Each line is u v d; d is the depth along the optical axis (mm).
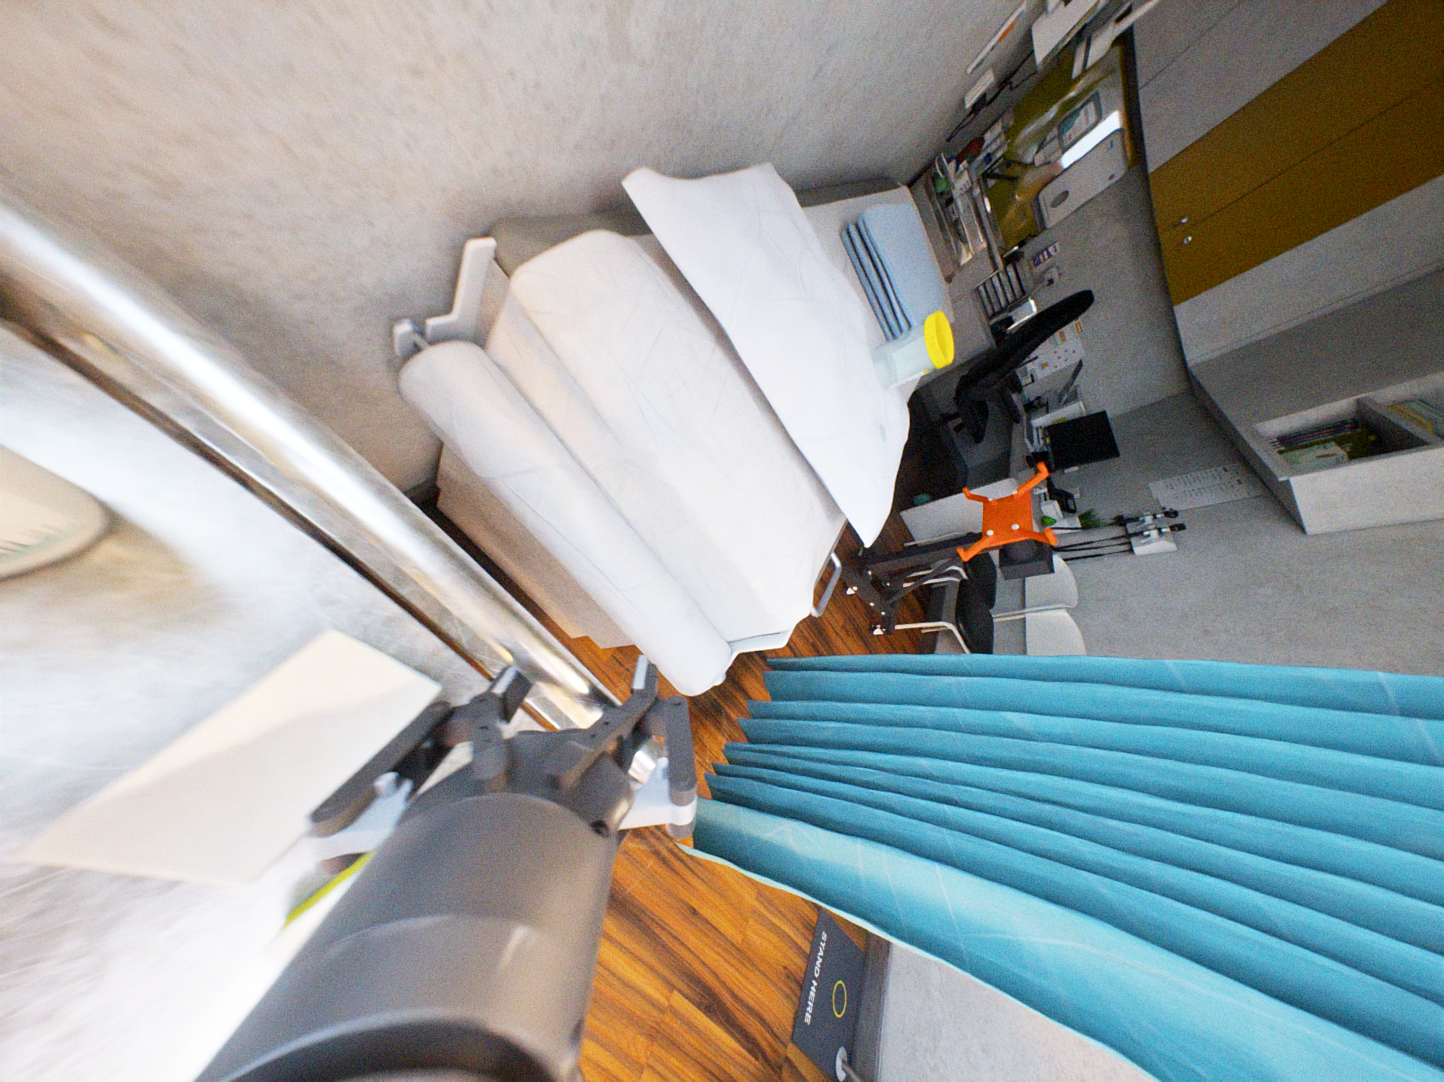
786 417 507
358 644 221
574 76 368
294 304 371
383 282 404
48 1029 179
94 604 196
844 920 1622
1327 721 556
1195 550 2135
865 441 540
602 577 499
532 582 1010
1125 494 2674
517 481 455
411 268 410
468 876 98
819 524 592
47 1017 179
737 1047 1224
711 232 441
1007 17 1143
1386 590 1679
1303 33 2172
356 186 325
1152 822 571
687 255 436
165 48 239
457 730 190
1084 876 540
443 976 84
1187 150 2399
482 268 407
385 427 620
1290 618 1734
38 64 228
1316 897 480
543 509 467
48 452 200
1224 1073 465
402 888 96
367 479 180
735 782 1012
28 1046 177
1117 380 3258
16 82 229
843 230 891
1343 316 2449
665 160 537
